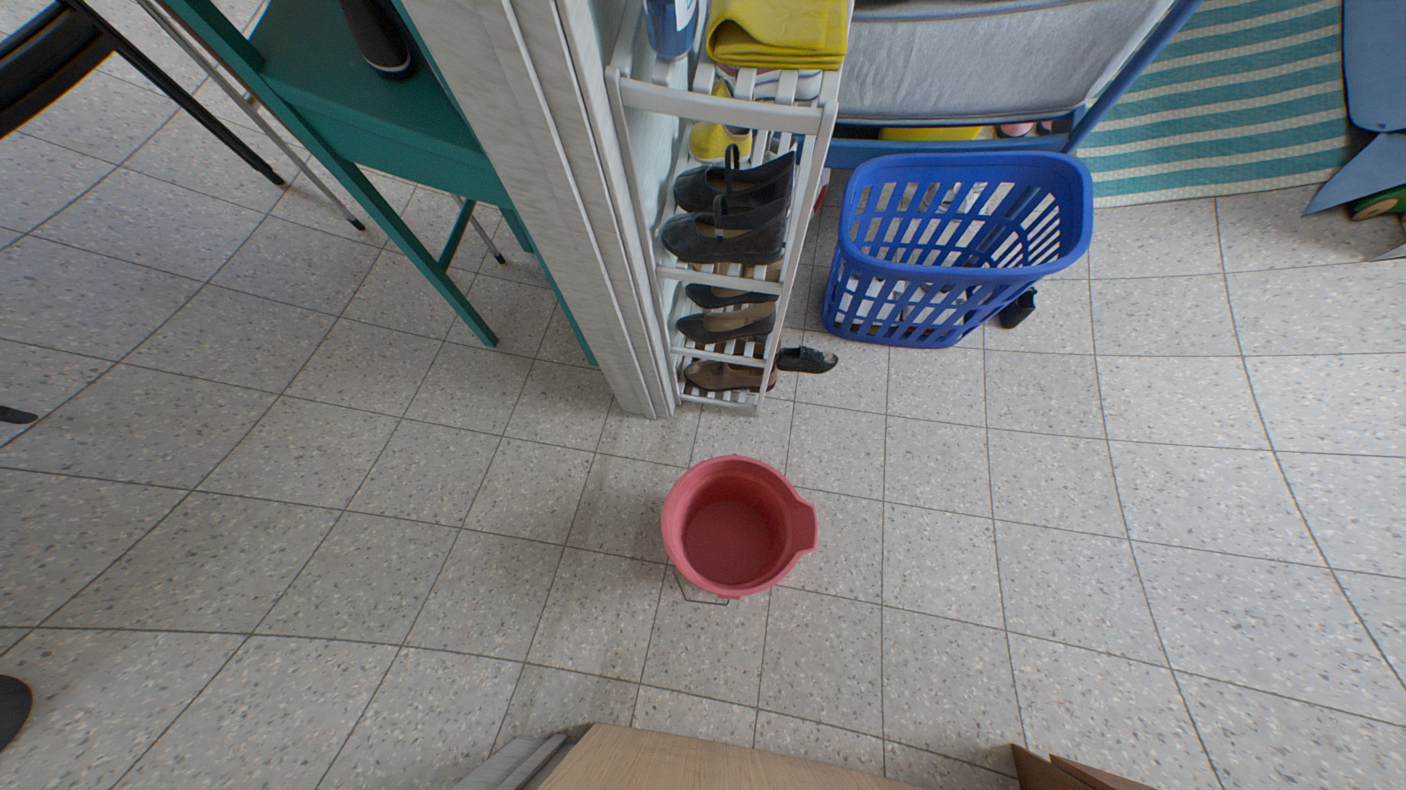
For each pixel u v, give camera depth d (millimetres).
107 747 747
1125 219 1191
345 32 664
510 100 391
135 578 834
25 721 762
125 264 1076
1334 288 1084
